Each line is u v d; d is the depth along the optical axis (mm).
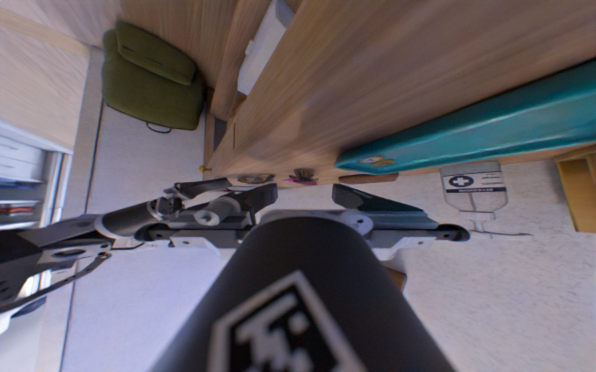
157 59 479
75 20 439
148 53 463
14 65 575
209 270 679
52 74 620
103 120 509
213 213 59
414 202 294
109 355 459
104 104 516
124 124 544
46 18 433
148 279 539
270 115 84
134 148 555
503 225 211
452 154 129
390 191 330
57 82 662
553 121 74
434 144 103
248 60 387
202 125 735
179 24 457
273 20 283
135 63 452
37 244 125
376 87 51
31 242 122
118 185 515
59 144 1355
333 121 74
